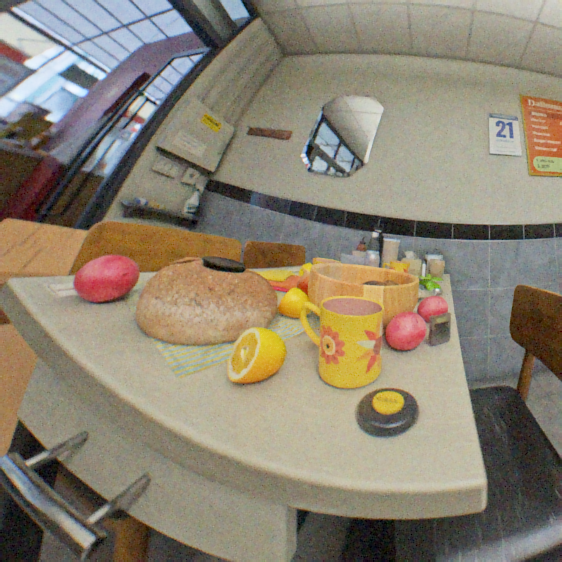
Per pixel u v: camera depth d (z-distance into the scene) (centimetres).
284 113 138.4
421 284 71.5
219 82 96.3
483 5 149.9
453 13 156.7
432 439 7.4
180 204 64.5
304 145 129.5
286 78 157.2
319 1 128.5
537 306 44.2
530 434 18.9
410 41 181.0
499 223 129.2
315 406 7.6
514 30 171.5
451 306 48.5
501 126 168.5
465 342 88.2
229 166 103.2
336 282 25.1
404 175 135.2
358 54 187.7
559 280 114.9
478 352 85.8
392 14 153.2
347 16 147.9
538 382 71.1
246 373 6.4
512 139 164.0
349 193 121.0
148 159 43.9
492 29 171.5
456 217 127.6
